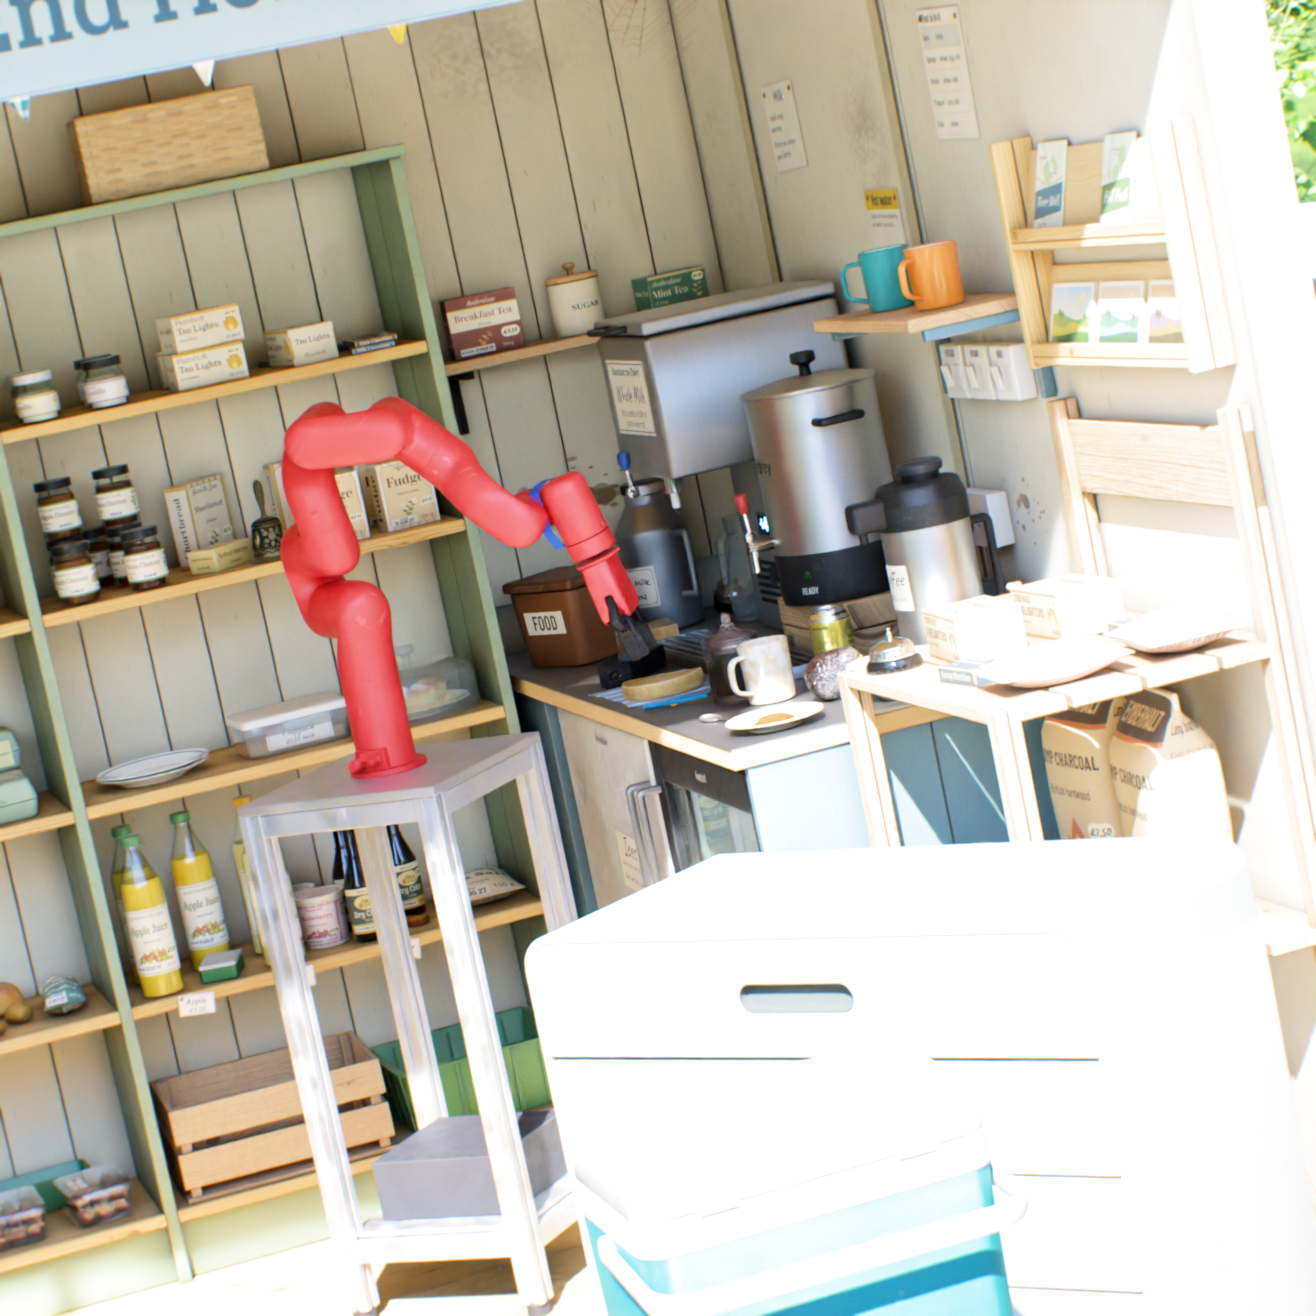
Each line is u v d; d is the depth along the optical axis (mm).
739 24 6635
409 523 6668
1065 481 5594
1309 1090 5362
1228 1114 4359
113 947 6514
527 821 6212
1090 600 5405
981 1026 4264
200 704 6838
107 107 6707
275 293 6816
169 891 6851
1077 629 5402
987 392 5823
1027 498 5857
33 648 6469
